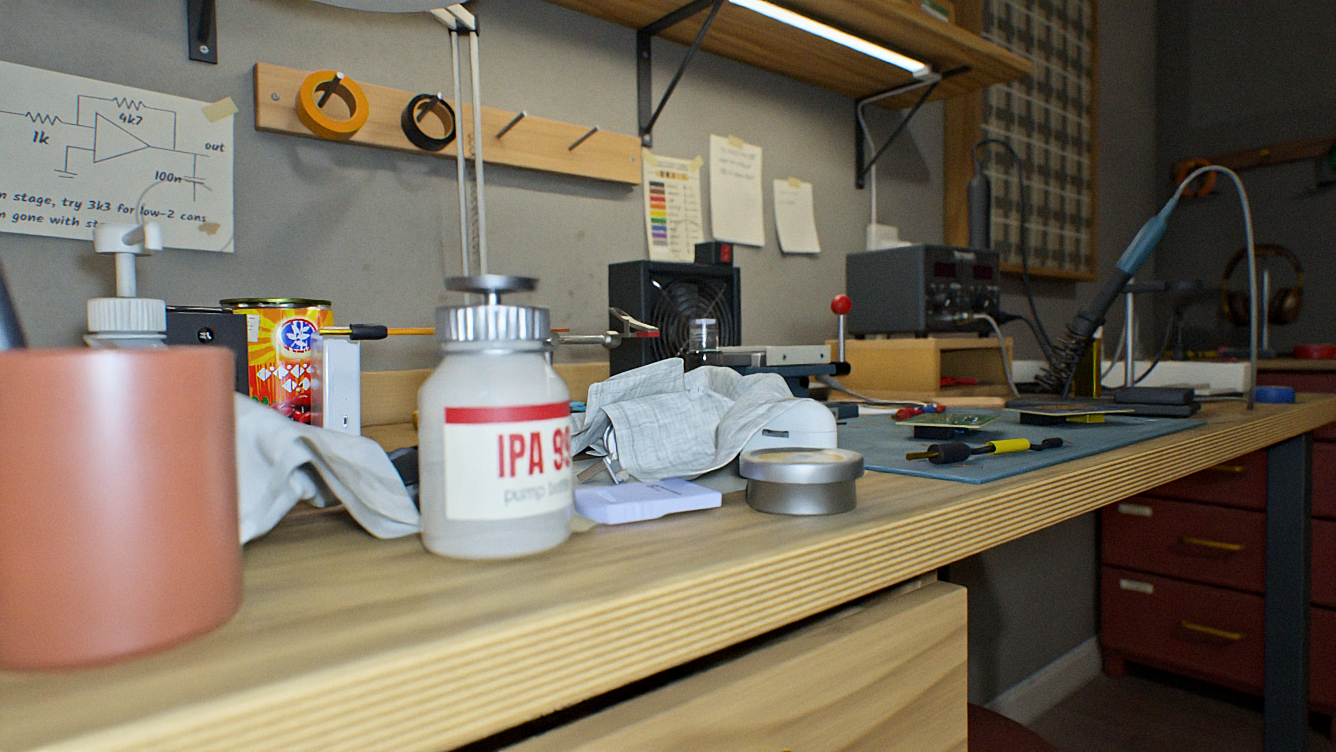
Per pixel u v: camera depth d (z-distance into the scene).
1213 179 2.099
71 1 0.640
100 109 0.652
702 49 1.085
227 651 0.202
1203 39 2.133
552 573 0.266
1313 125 1.961
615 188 1.000
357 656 0.197
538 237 0.928
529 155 0.897
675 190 1.064
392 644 0.205
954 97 1.483
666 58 1.052
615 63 0.997
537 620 0.224
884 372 1.008
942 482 0.422
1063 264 1.727
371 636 0.211
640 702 0.286
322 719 0.186
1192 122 2.160
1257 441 0.715
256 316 0.517
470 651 0.210
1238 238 2.089
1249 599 1.737
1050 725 1.747
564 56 0.947
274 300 0.520
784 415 0.415
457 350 0.285
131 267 0.390
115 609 0.193
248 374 0.489
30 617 0.187
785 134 1.210
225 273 0.716
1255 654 1.733
